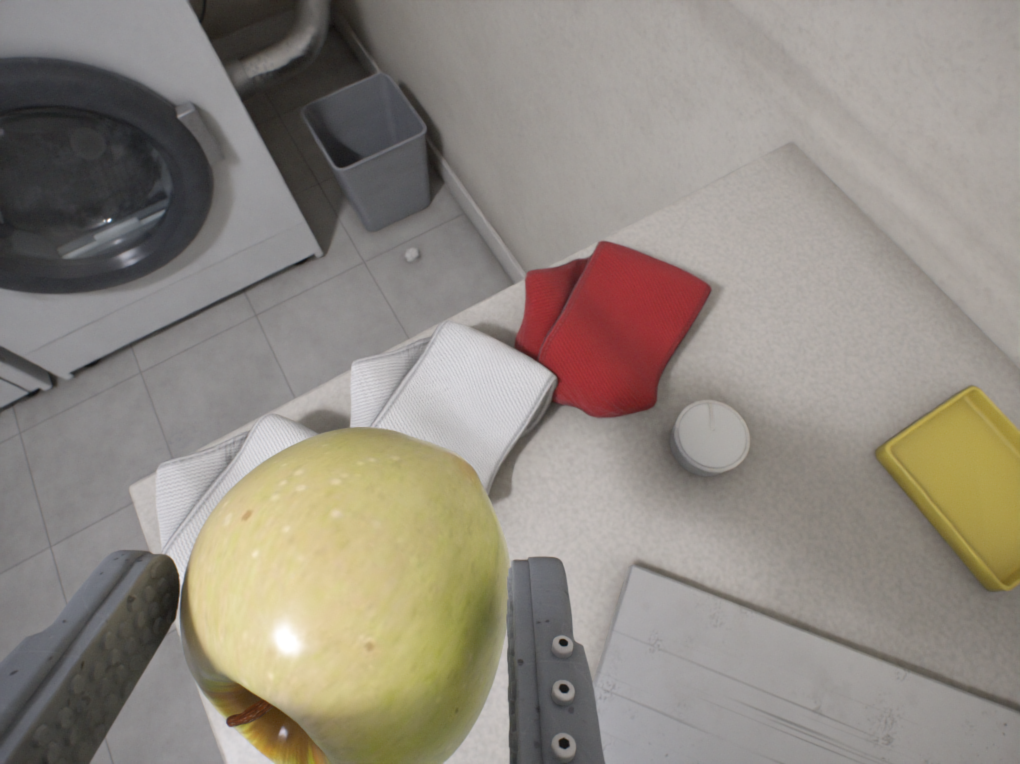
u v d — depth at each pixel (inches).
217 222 49.26
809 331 17.22
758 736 12.96
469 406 15.03
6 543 50.08
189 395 55.08
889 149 17.11
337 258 60.61
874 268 18.01
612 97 28.50
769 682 13.36
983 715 13.00
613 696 13.32
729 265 18.13
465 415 15.05
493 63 38.69
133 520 50.70
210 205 45.75
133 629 4.17
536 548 15.02
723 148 23.39
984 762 12.65
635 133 28.30
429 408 14.79
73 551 49.76
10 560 49.53
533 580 4.34
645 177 29.44
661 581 14.25
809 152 19.75
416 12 46.77
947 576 14.56
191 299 54.96
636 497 15.47
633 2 23.76
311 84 70.18
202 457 14.17
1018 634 14.02
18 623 47.58
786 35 18.27
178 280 52.14
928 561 14.71
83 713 3.64
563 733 3.21
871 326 17.25
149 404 54.80
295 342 57.01
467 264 60.05
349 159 61.80
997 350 16.89
